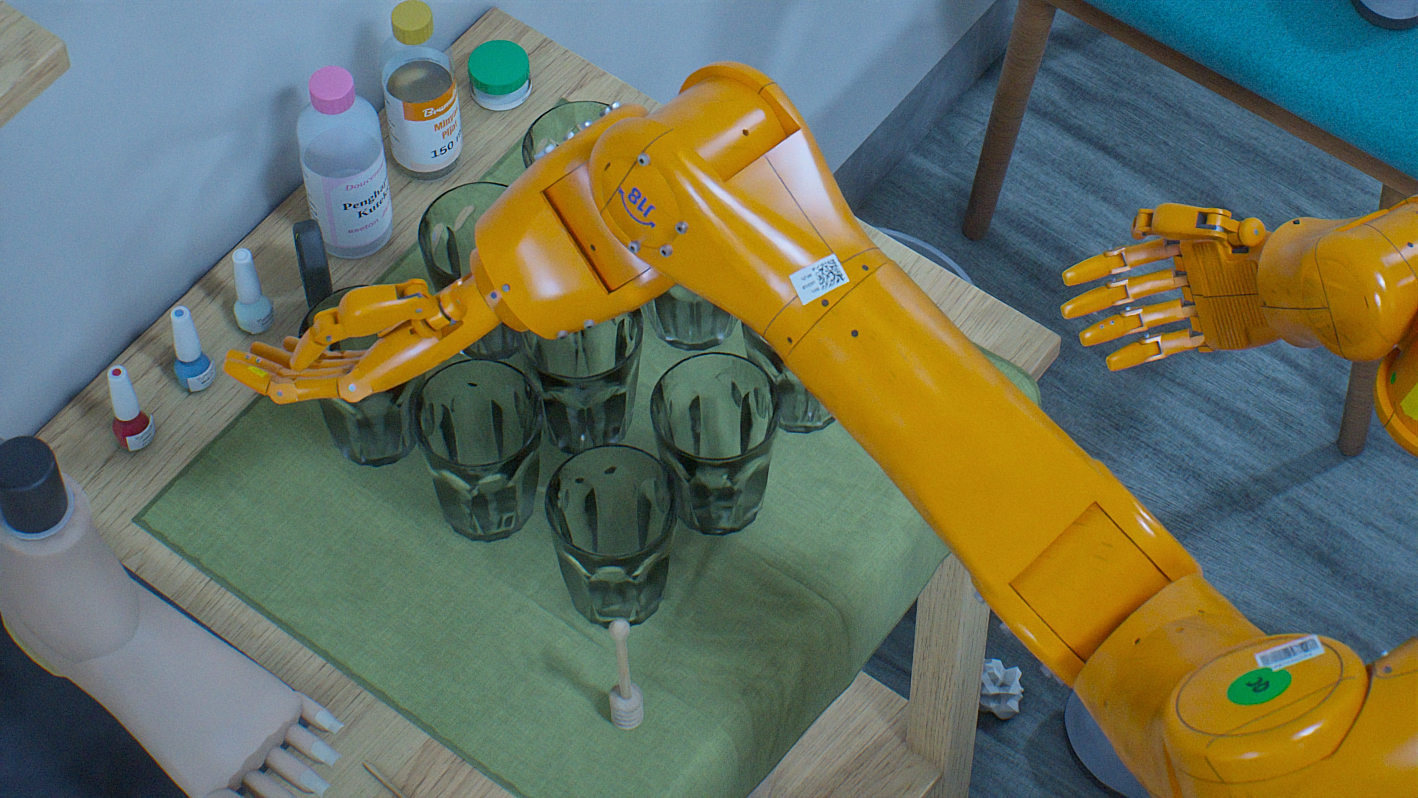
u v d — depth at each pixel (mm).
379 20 2198
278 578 1982
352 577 1984
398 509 2019
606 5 2481
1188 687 1380
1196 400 2996
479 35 2295
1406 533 2896
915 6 3027
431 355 1736
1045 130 3218
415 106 2136
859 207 3148
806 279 1634
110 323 2081
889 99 3082
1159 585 1588
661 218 1649
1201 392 3002
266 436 2055
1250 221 1903
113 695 1755
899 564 2018
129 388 2008
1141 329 1986
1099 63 3280
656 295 1708
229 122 2094
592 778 1891
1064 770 2728
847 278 1635
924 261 2163
